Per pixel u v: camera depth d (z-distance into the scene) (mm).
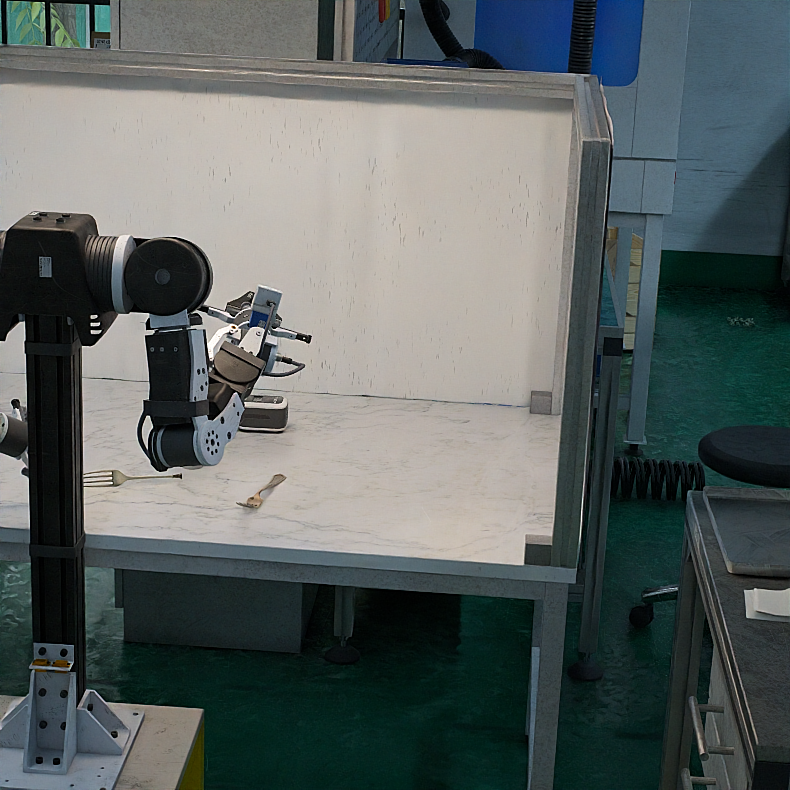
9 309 2216
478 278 3270
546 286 3266
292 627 3834
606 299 3782
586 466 2553
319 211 3258
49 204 3305
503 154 3199
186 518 2706
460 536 2682
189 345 2231
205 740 3457
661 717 3633
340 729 3524
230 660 3804
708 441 3923
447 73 3118
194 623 3847
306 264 3289
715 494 2606
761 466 3781
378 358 3336
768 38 7100
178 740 2495
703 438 3960
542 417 3276
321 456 3011
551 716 2664
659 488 4819
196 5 3444
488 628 4019
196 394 2224
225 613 3835
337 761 3400
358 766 3384
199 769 2584
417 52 4913
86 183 3283
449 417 3252
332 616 4046
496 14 7145
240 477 2893
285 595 3812
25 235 2186
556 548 2570
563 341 3246
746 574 2324
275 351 2408
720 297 7241
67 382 2267
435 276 3279
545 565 2583
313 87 3190
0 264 2208
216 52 3469
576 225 2425
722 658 2169
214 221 3284
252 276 3308
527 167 3201
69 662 2382
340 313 3313
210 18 3449
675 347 6452
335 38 3420
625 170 4972
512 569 2587
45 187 3296
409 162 3216
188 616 3843
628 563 4430
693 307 7055
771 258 7365
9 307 2215
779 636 2147
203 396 2239
